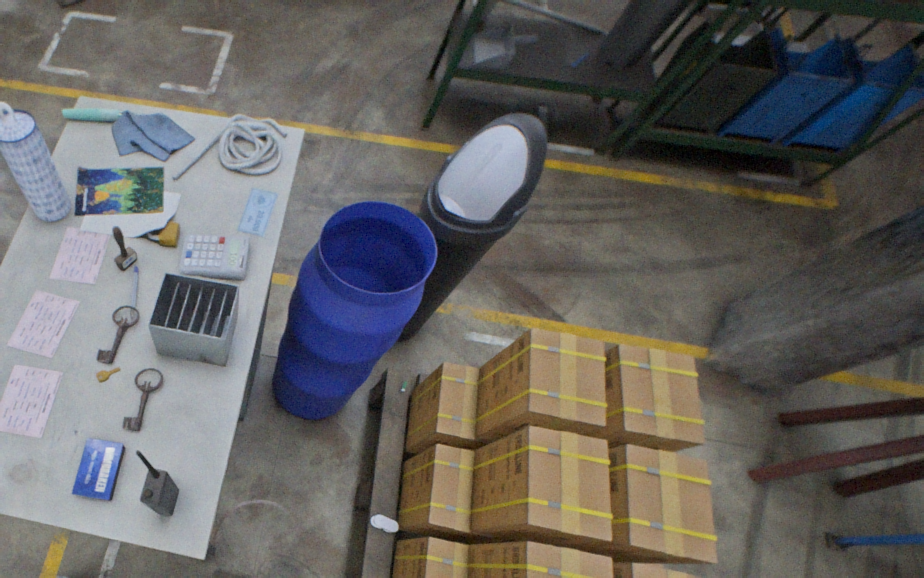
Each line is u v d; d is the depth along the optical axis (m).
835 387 1.358
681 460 0.766
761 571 1.193
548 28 1.556
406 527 1.034
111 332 0.570
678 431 0.783
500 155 0.813
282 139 0.673
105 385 0.547
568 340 0.841
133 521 0.494
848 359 1.155
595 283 1.486
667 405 0.797
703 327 1.429
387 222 0.840
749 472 1.272
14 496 0.504
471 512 0.921
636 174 1.633
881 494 1.254
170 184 0.647
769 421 1.326
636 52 1.436
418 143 1.693
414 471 1.062
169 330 0.492
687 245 1.531
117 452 0.504
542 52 1.518
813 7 1.180
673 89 1.428
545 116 1.730
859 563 1.196
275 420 1.344
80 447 0.522
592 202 1.594
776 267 1.498
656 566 0.886
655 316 1.444
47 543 1.236
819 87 1.341
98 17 1.947
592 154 1.666
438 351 1.412
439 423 0.987
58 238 0.618
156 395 0.542
